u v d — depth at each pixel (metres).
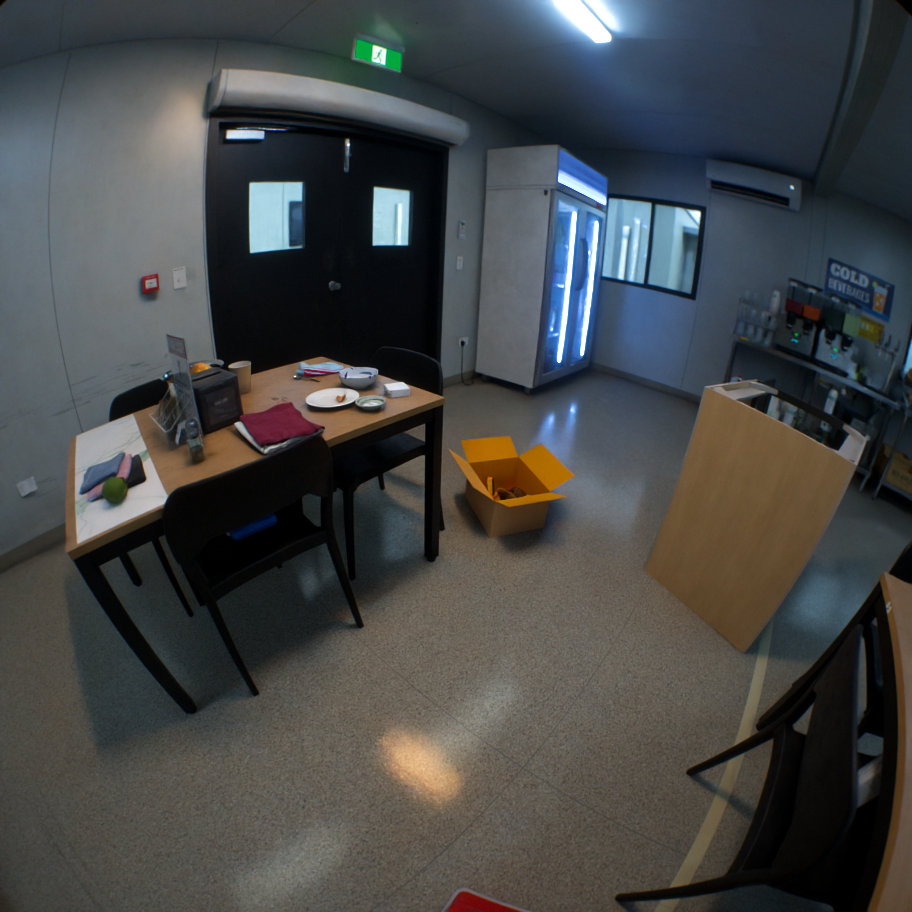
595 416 3.249
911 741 0.207
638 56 1.264
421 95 2.108
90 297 1.287
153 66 0.852
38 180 0.763
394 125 2.000
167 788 0.699
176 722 0.907
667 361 3.877
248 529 1.089
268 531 1.131
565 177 2.600
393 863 0.659
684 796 0.767
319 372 1.525
